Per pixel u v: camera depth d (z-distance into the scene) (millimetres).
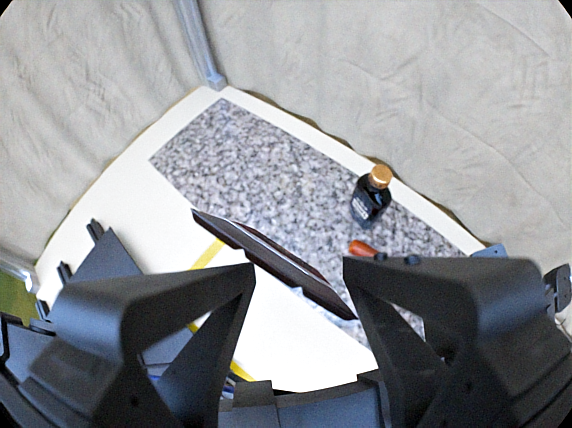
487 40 172
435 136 351
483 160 317
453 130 317
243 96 629
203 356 63
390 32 269
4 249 346
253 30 446
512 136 245
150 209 505
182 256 457
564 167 181
